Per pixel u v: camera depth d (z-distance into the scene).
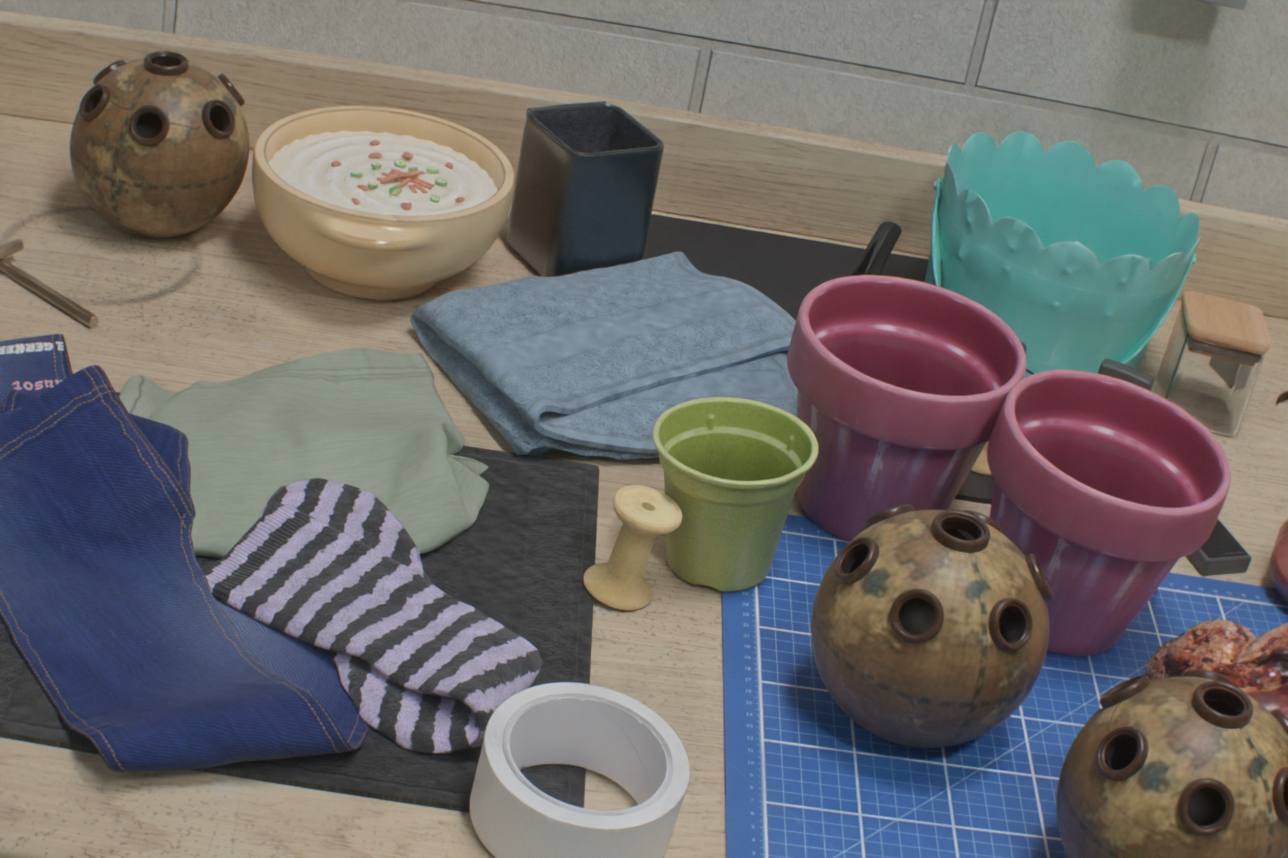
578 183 1.464
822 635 1.107
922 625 1.128
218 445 1.223
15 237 1.446
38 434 1.165
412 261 1.397
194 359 1.350
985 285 1.467
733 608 1.217
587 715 1.056
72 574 1.130
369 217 1.372
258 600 1.128
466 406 1.358
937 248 1.501
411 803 1.037
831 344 1.317
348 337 1.406
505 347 1.350
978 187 1.575
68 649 1.078
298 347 1.384
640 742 1.049
